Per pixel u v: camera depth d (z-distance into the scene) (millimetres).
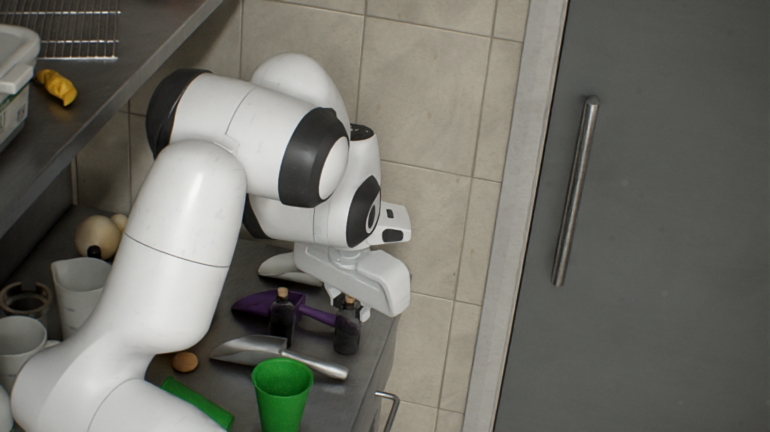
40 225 2044
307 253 1827
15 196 1138
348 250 1730
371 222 1634
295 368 1685
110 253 2000
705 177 1931
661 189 1960
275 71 1305
